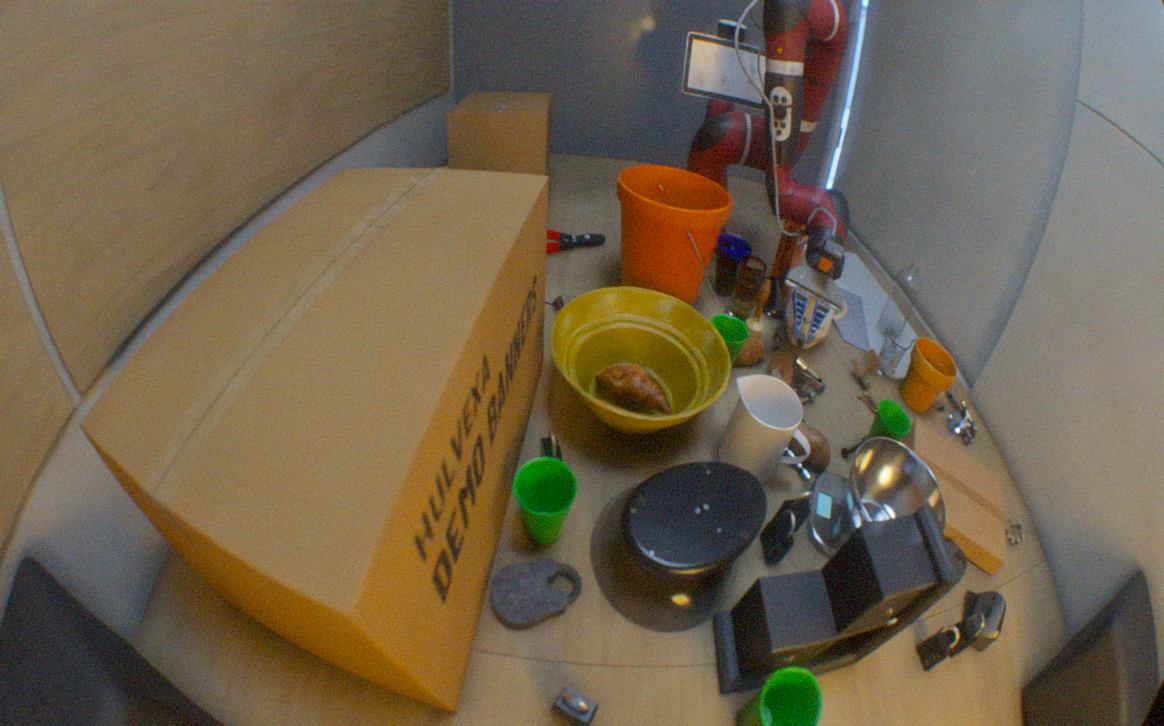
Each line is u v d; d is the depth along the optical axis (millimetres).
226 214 589
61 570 200
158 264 438
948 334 982
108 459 213
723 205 888
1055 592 344
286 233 486
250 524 202
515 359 560
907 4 962
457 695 393
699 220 785
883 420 625
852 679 396
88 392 307
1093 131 275
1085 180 343
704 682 429
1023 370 615
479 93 1549
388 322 355
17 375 167
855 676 398
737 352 796
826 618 376
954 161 904
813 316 749
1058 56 335
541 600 491
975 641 334
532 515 509
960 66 775
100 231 308
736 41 650
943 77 876
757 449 607
